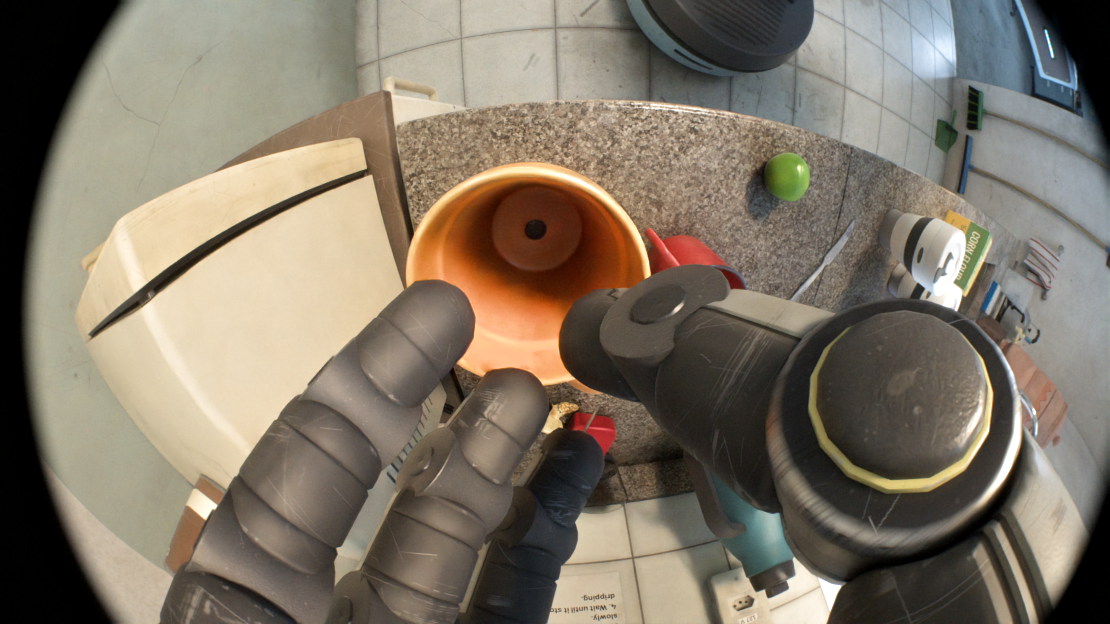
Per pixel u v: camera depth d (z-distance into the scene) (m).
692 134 0.239
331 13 0.469
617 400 0.420
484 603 0.053
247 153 0.203
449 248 0.196
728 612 0.273
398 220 0.289
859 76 0.765
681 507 0.458
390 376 0.052
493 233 0.269
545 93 0.884
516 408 0.072
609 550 0.404
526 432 0.072
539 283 0.282
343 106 0.211
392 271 0.294
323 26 0.467
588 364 0.067
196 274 0.074
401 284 0.313
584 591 0.347
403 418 0.053
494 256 0.272
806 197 0.273
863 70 0.742
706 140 0.242
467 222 0.208
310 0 0.356
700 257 0.244
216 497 0.126
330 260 0.193
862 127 0.909
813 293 0.346
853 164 0.247
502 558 0.063
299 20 0.363
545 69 0.835
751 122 0.231
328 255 0.190
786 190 0.233
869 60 0.703
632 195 0.270
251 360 0.112
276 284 0.136
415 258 0.156
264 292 0.125
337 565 0.324
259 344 0.120
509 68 0.821
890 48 0.626
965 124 0.646
